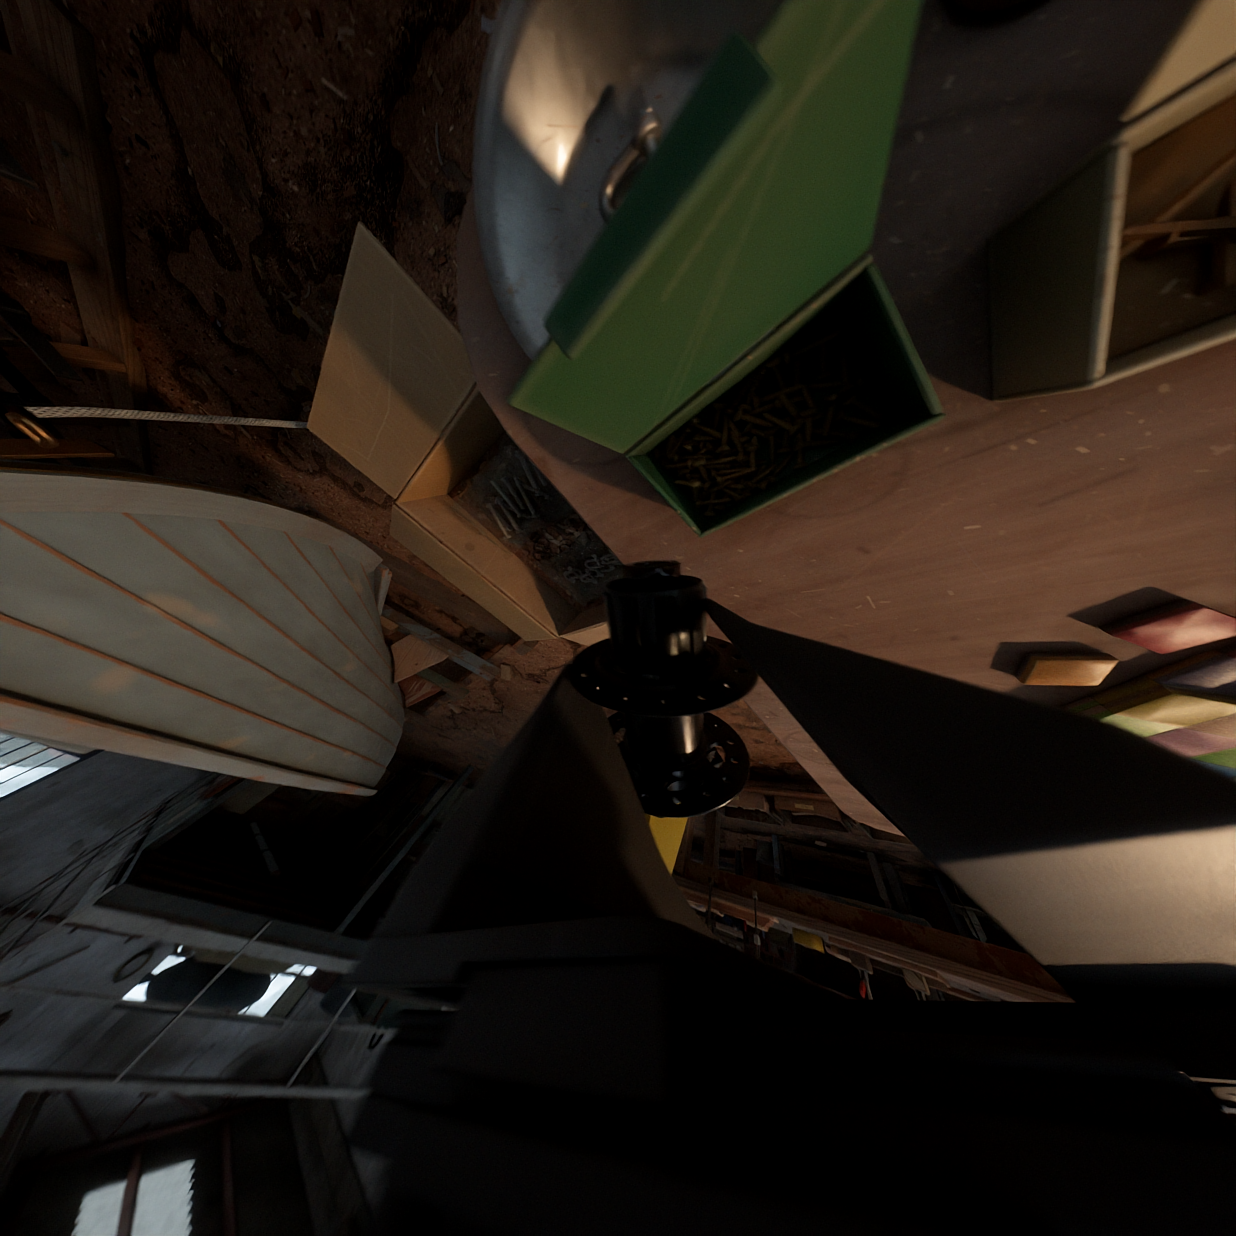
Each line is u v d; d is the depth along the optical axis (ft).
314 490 4.313
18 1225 11.981
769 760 5.972
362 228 0.671
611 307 0.208
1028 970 3.037
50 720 1.190
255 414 3.701
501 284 0.424
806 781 6.054
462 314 0.524
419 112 1.771
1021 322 0.334
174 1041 16.646
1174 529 0.447
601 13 0.289
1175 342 0.290
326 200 2.161
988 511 0.497
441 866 0.178
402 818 26.440
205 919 9.014
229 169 2.201
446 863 0.178
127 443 4.743
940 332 0.386
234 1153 15.398
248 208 2.327
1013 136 0.293
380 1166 14.083
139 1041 16.020
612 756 0.314
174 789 19.707
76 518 1.167
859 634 0.734
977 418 0.429
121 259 2.828
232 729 1.901
